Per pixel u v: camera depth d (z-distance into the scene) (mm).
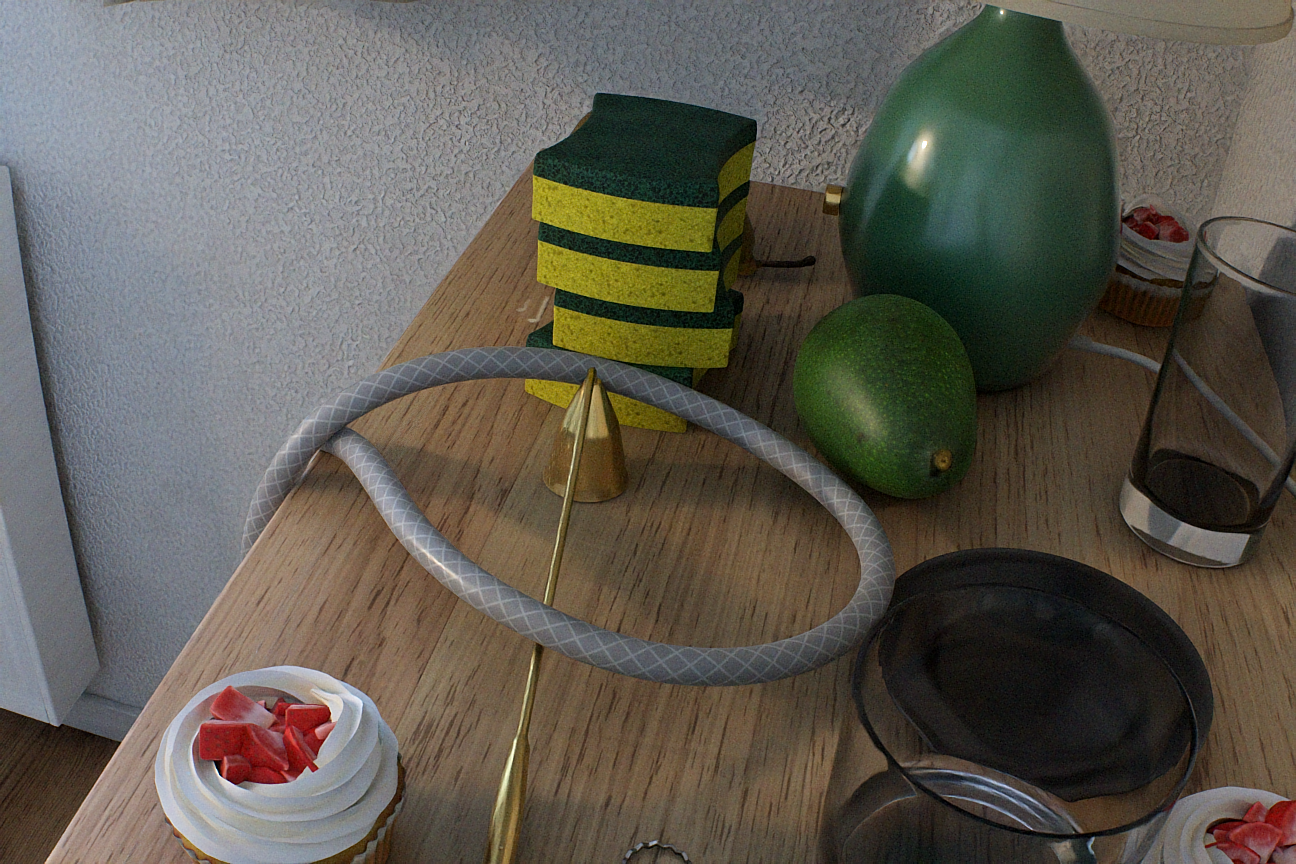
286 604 430
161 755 321
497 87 899
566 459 489
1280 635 462
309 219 983
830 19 831
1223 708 427
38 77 957
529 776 380
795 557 478
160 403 1109
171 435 1126
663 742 397
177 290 1042
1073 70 523
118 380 1105
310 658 411
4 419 1029
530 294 622
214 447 1123
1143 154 837
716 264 497
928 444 464
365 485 448
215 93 939
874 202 551
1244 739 415
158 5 907
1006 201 519
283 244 999
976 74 520
